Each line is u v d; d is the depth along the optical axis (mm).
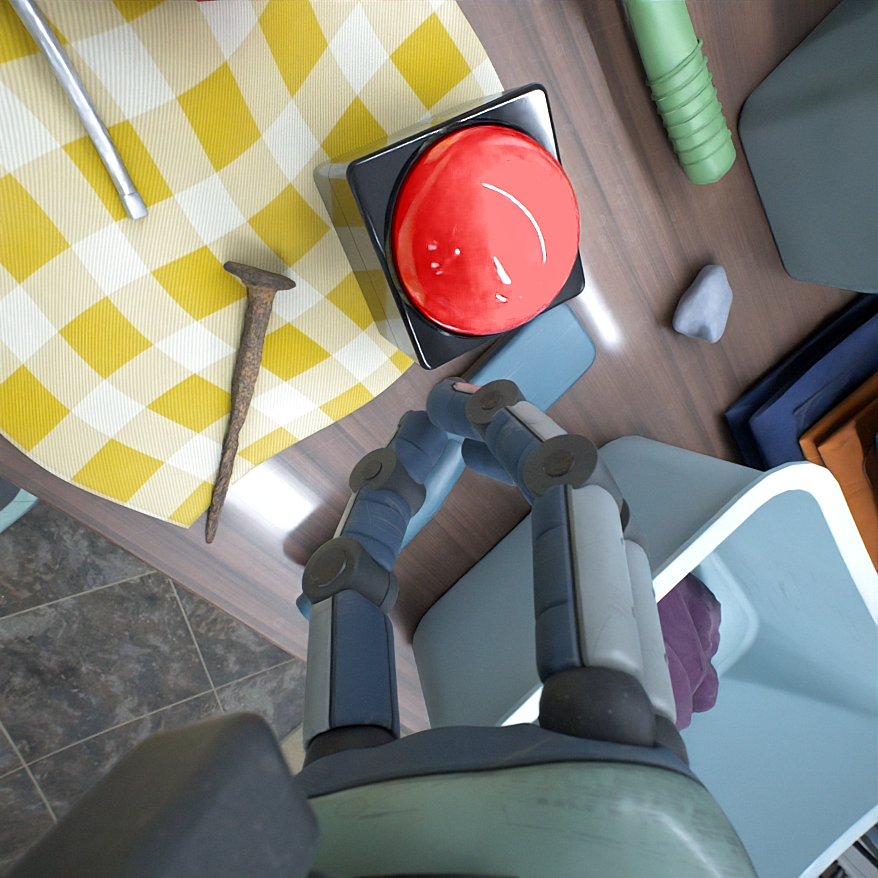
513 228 210
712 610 468
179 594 1430
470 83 290
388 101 280
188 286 279
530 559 376
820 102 308
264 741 59
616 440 409
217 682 1569
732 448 469
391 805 92
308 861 59
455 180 210
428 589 408
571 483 122
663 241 369
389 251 233
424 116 289
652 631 122
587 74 311
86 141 245
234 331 294
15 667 1354
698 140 313
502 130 222
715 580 522
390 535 168
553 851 80
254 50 254
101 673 1436
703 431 449
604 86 317
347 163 223
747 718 546
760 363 443
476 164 210
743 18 333
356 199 225
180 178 262
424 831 86
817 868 484
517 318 239
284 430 323
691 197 364
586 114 319
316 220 289
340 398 328
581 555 110
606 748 88
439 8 273
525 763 89
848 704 514
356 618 146
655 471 359
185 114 254
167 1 241
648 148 341
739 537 438
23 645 1341
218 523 332
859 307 442
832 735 511
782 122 328
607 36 308
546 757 88
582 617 102
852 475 435
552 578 110
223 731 58
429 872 82
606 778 84
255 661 1589
